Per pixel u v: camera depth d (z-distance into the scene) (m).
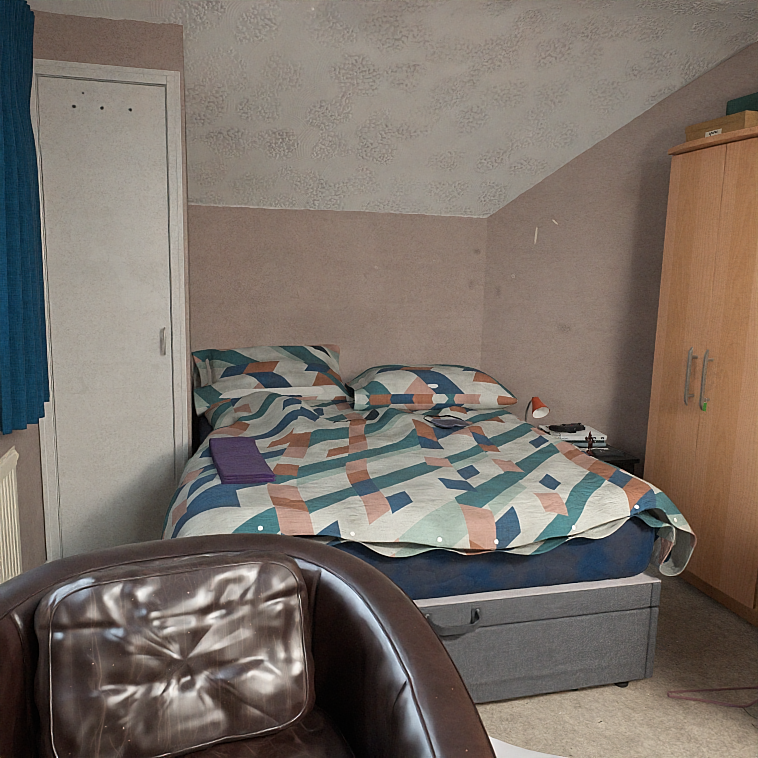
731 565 2.669
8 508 2.030
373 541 1.829
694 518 2.857
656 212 3.419
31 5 2.543
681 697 2.169
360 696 1.359
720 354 2.698
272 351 3.528
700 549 2.826
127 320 2.812
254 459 2.238
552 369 3.784
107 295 2.778
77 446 2.843
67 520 2.881
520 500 2.002
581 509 1.999
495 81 3.119
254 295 3.609
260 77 2.929
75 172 2.677
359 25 2.797
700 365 2.807
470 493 2.027
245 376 3.325
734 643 2.505
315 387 3.403
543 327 3.779
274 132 3.174
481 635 2.011
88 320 2.775
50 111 2.622
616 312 3.576
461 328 3.929
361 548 1.882
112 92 2.664
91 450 2.860
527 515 1.950
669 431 3.003
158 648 1.268
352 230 3.682
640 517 2.051
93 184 2.699
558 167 3.623
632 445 3.621
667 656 2.410
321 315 3.715
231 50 2.806
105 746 1.221
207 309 3.561
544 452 2.482
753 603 2.579
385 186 3.554
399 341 3.849
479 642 2.012
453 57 2.984
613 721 2.056
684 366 2.900
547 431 3.491
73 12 2.586
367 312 3.776
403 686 1.194
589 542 2.056
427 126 3.273
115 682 1.244
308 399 3.385
